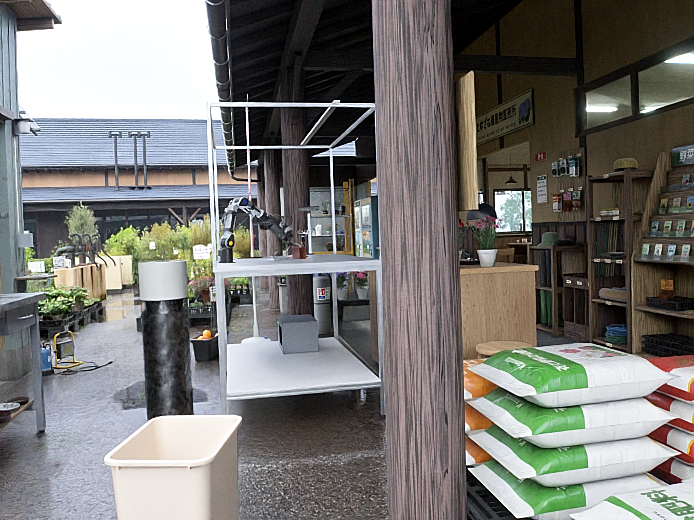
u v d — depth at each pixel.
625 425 1.798
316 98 8.392
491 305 3.351
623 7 5.002
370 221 11.889
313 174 16.515
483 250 3.372
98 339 6.558
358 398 3.837
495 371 1.980
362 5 4.802
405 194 1.648
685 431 1.959
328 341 4.680
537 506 1.765
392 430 1.715
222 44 4.148
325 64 5.286
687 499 1.300
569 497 1.783
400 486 1.696
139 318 7.086
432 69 1.637
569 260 6.042
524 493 1.843
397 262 1.670
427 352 1.658
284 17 4.555
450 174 1.667
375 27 1.702
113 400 3.968
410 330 1.660
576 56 5.745
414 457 1.670
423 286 1.653
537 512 1.758
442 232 1.657
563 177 6.081
